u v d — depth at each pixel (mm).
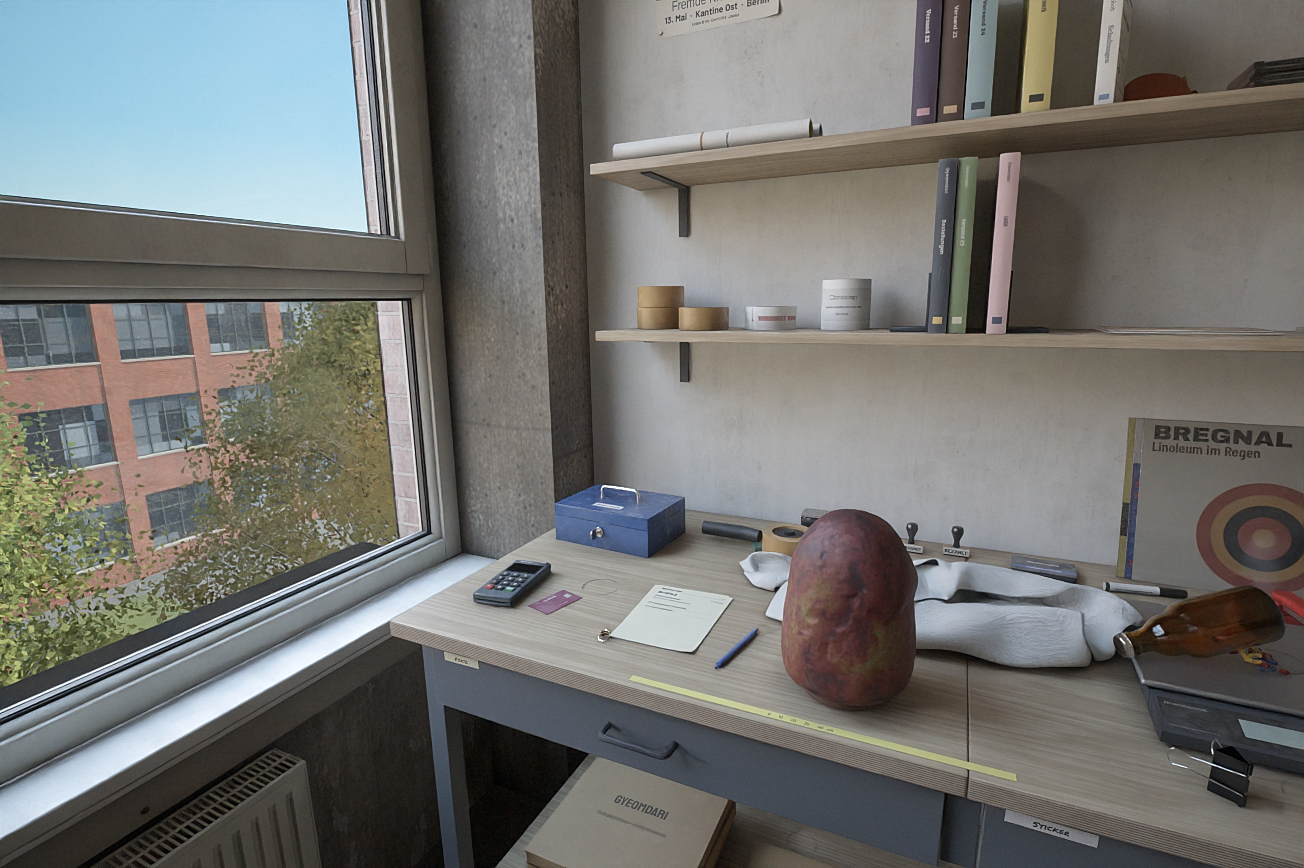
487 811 1835
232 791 1119
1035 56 1016
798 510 1574
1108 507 1289
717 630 1067
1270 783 704
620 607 1153
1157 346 1011
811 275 1458
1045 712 839
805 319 1482
